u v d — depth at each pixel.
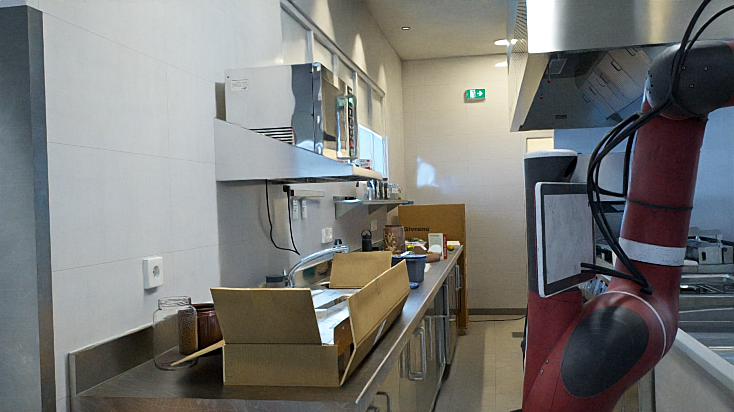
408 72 7.795
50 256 1.519
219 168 2.443
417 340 2.974
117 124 1.816
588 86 5.907
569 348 0.967
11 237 1.481
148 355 1.898
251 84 2.442
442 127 7.726
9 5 1.480
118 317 1.789
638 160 1.120
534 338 1.020
